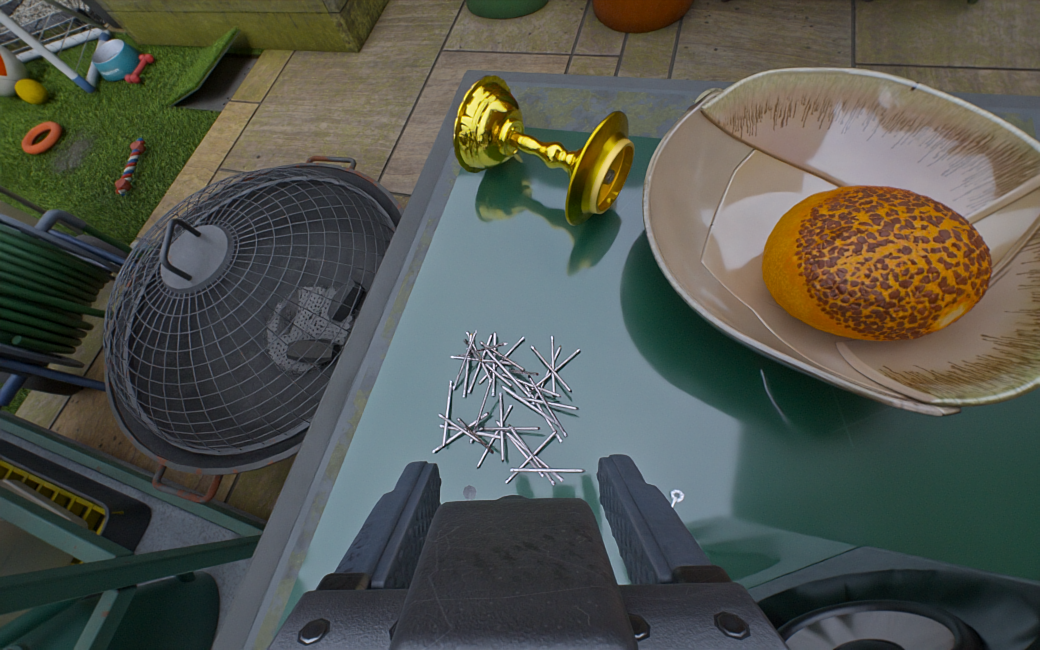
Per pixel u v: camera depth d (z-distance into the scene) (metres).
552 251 0.338
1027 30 1.001
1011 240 0.243
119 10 1.568
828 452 0.250
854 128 0.290
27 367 0.810
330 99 1.360
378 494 0.287
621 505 0.107
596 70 1.200
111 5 1.557
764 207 0.315
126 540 0.708
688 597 0.065
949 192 0.266
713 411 0.270
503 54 1.297
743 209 0.316
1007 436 0.238
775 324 0.275
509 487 0.274
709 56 1.145
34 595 0.364
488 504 0.063
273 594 0.275
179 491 0.567
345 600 0.068
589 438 0.277
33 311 0.742
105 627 0.429
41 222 0.832
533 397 0.292
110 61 1.585
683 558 0.084
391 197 0.681
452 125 0.439
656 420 0.274
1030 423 0.239
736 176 0.317
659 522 0.096
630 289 0.313
